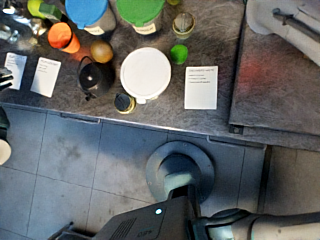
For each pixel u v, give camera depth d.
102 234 0.431
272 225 0.241
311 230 0.194
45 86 0.683
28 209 1.659
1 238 1.703
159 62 0.489
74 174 1.582
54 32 0.625
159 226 0.367
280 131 0.516
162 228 0.357
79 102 0.654
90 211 1.533
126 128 1.506
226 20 0.563
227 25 0.562
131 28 0.627
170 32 0.598
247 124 0.477
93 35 0.656
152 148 1.452
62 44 0.661
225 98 0.551
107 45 0.558
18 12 0.717
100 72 0.569
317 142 0.496
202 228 0.336
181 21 0.544
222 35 0.563
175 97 0.583
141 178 1.457
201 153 1.328
